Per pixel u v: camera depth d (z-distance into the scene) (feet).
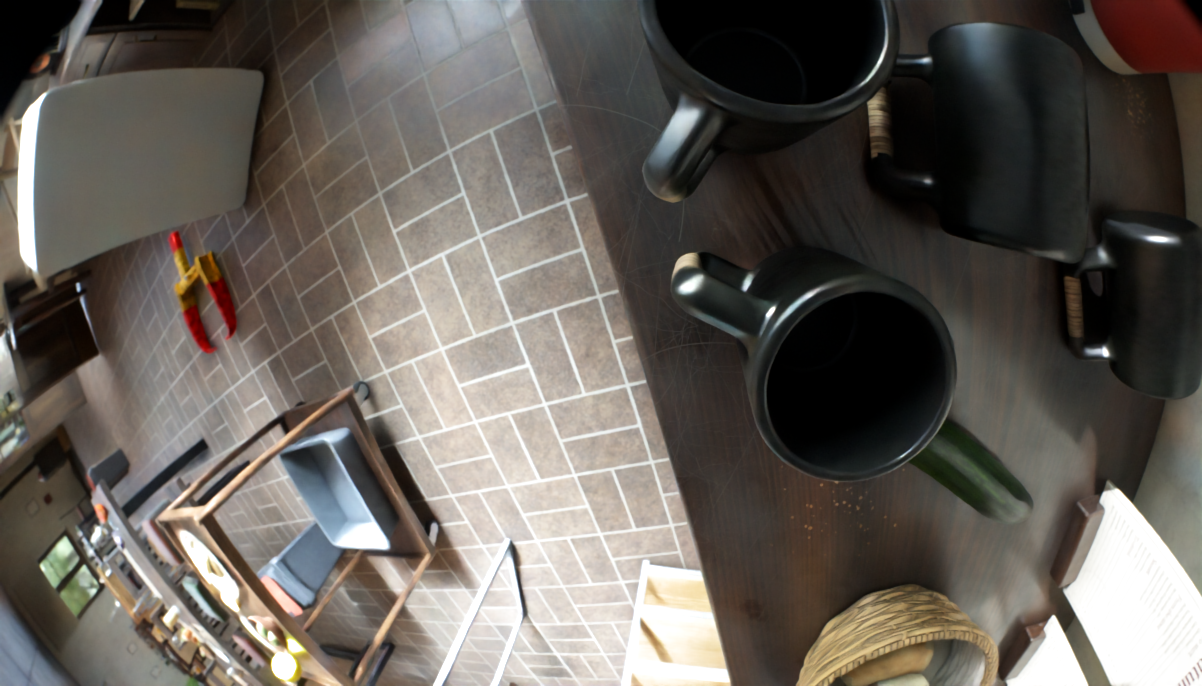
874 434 0.553
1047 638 1.042
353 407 4.080
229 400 4.955
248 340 4.285
